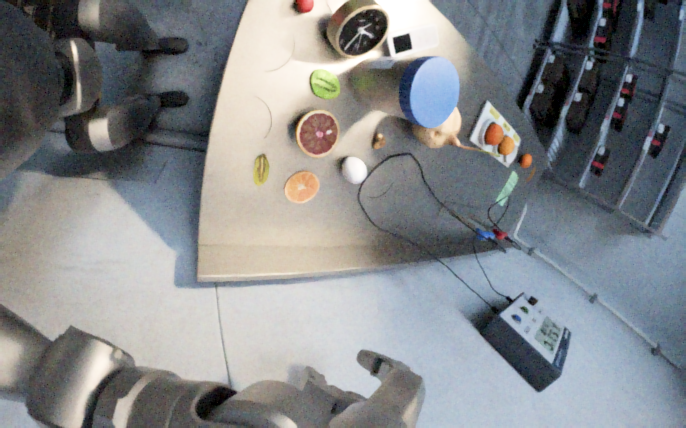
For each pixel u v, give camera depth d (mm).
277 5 241
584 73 1454
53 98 151
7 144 88
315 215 459
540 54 1948
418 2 323
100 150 319
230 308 350
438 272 744
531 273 1100
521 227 2465
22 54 82
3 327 50
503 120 610
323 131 339
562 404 339
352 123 396
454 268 815
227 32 792
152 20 602
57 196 321
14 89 83
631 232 1468
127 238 358
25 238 204
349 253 526
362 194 494
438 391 336
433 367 385
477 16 1337
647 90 1266
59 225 276
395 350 399
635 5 1131
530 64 1939
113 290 259
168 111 831
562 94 1927
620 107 1235
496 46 1580
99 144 306
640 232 1348
